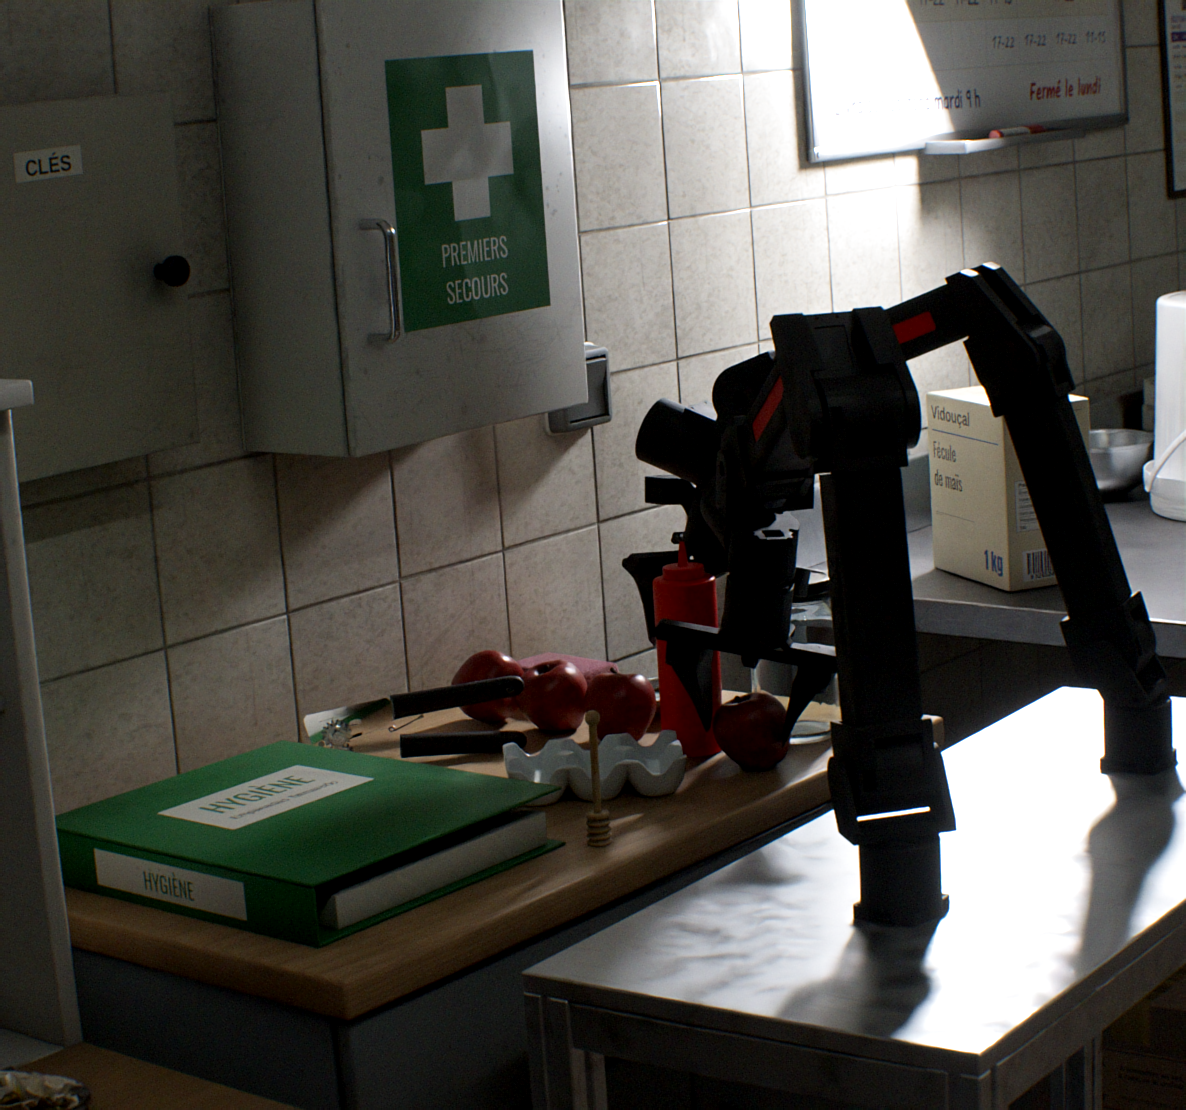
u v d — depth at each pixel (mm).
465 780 2133
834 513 1910
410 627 2554
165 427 2189
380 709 2365
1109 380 3625
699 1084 2169
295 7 2227
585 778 2208
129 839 2023
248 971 1883
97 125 2108
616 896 2051
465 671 2488
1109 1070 2888
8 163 2041
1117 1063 2880
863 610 1903
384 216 2284
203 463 2331
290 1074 1885
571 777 2211
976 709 3396
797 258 3018
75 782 2237
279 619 2416
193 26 2284
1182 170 3751
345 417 2280
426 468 2557
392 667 2538
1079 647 2237
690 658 2238
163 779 2316
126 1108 1769
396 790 2117
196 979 1925
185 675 2330
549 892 1992
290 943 1909
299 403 2310
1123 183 3627
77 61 2186
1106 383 3618
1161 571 2870
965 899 1951
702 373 2891
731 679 2969
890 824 1928
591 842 2098
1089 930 1860
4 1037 1915
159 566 2298
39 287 2074
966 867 2025
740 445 2130
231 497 2360
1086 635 2232
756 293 2960
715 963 1856
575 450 2731
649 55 2784
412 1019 1888
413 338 2323
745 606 2198
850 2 3063
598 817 2091
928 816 1938
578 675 2445
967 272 2218
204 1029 1938
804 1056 1734
